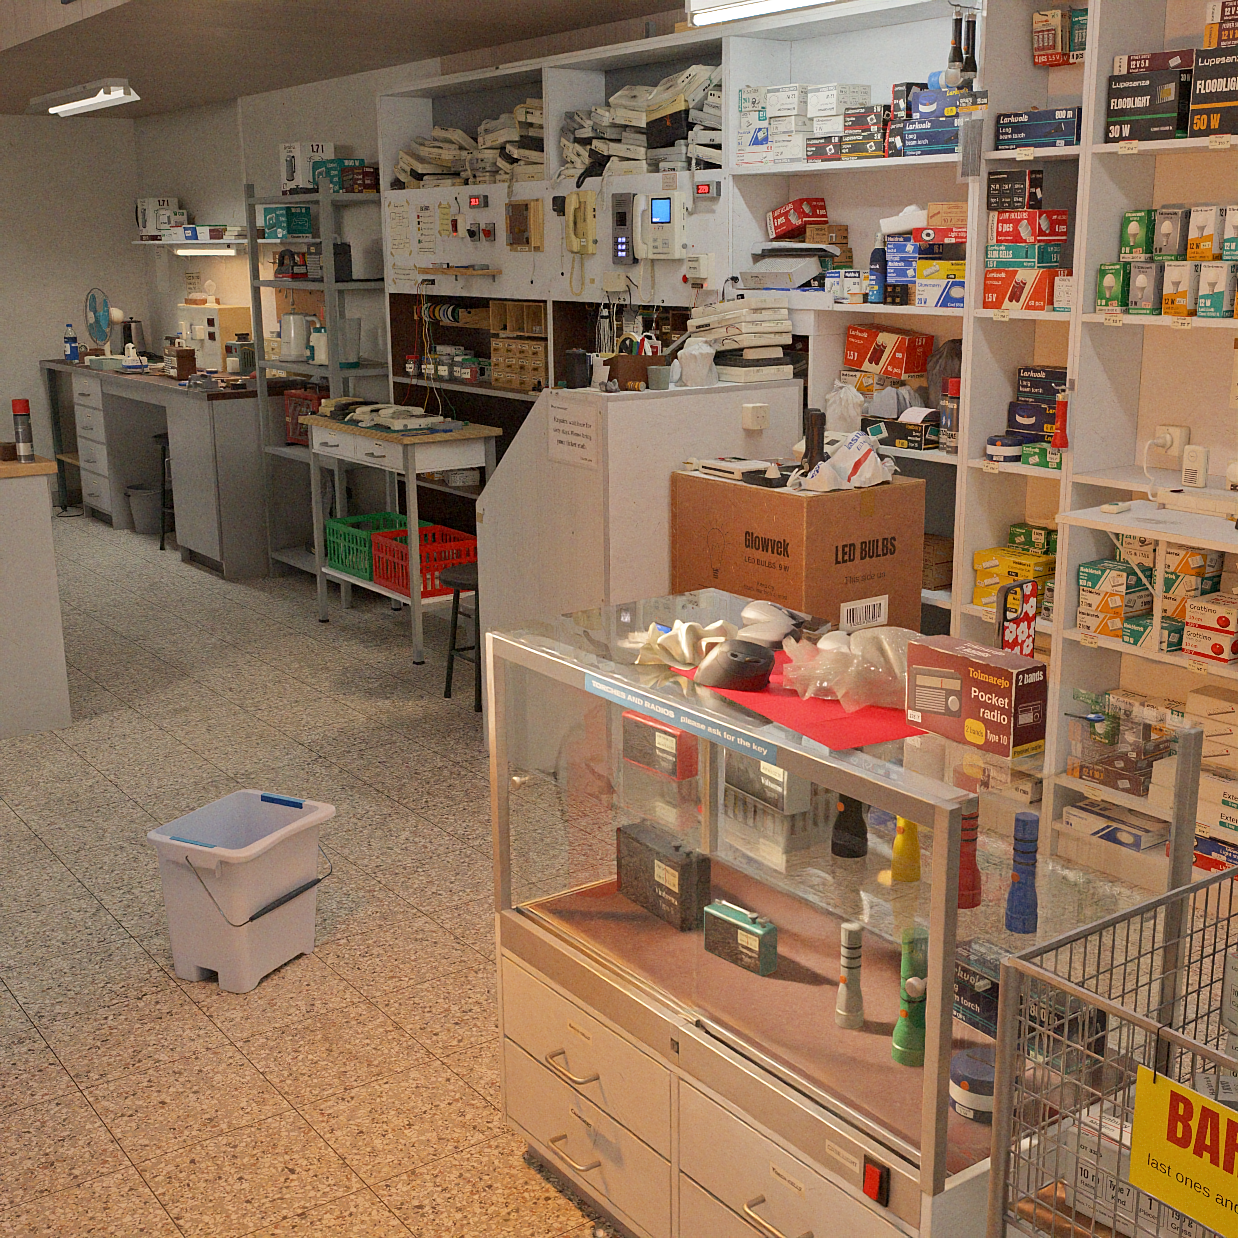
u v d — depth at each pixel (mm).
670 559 4281
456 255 5929
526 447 4383
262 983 3334
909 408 4203
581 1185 2484
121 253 9370
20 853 4059
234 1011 3214
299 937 3420
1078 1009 2056
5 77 6879
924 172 4272
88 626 6452
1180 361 3708
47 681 5042
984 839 4080
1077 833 3874
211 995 3283
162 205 8706
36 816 4320
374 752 4827
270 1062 3013
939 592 4228
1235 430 3616
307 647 6080
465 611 5688
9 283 9031
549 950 2456
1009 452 3916
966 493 4010
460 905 3712
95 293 9326
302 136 7429
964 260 4021
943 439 4110
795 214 4566
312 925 3456
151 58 6233
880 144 4100
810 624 3864
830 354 4437
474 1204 2563
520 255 5563
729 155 4566
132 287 9446
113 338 9438
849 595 3925
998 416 4026
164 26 5306
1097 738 3816
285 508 7412
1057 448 3686
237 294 8362
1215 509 3351
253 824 3518
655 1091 2262
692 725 2053
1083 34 3714
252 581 7270
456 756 4781
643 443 4151
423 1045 3070
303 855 3376
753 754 1956
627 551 4189
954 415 4023
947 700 1888
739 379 4341
